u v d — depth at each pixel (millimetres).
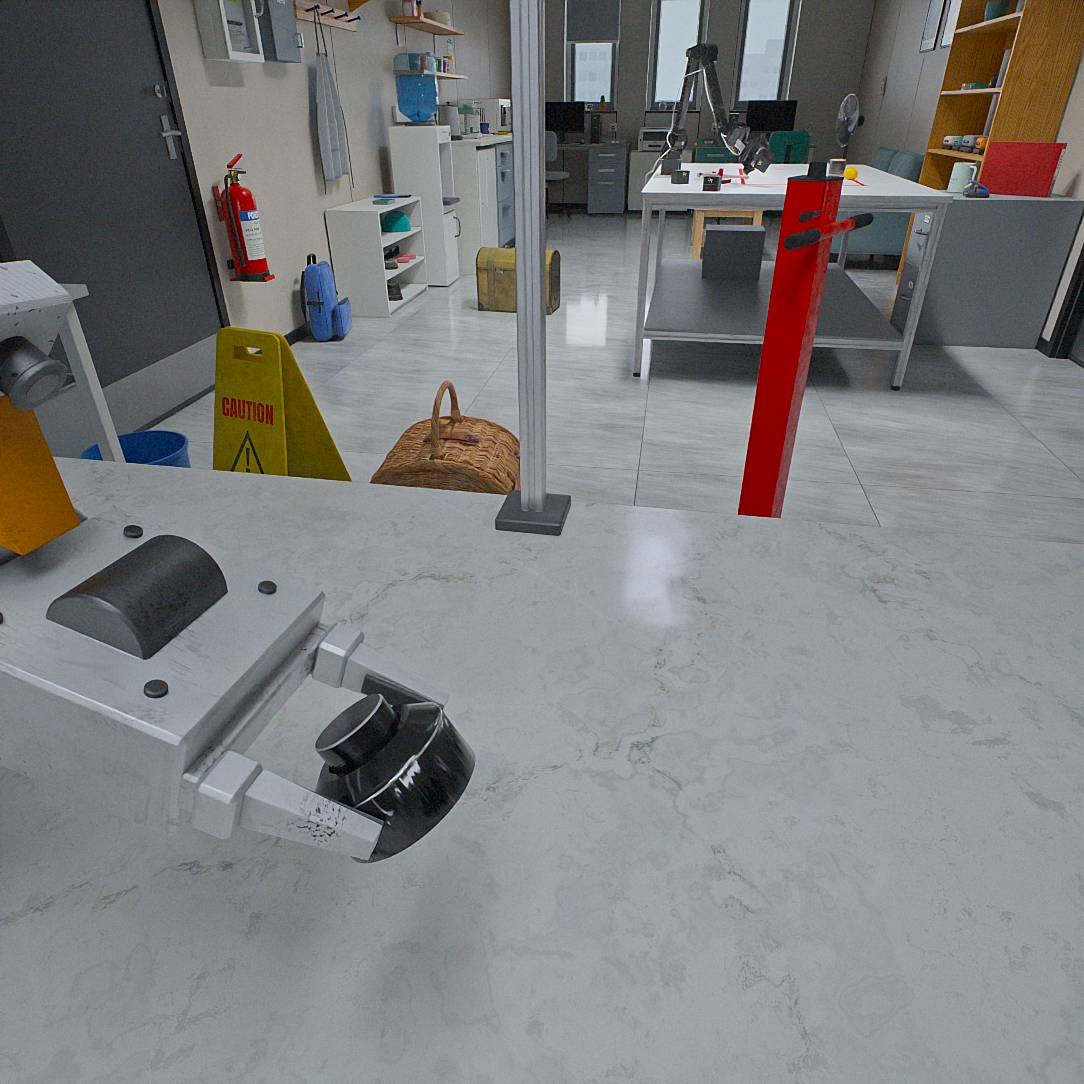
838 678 482
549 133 7944
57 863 366
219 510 687
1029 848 371
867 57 7922
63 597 204
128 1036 297
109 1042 295
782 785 406
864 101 7900
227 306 3357
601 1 8188
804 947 328
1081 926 335
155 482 740
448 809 219
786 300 1189
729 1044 294
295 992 312
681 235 7286
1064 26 3566
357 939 332
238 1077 284
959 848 371
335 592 570
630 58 8353
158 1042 295
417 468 1901
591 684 478
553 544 631
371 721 222
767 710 456
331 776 223
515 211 532
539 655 503
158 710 196
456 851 371
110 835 380
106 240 2610
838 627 529
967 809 392
